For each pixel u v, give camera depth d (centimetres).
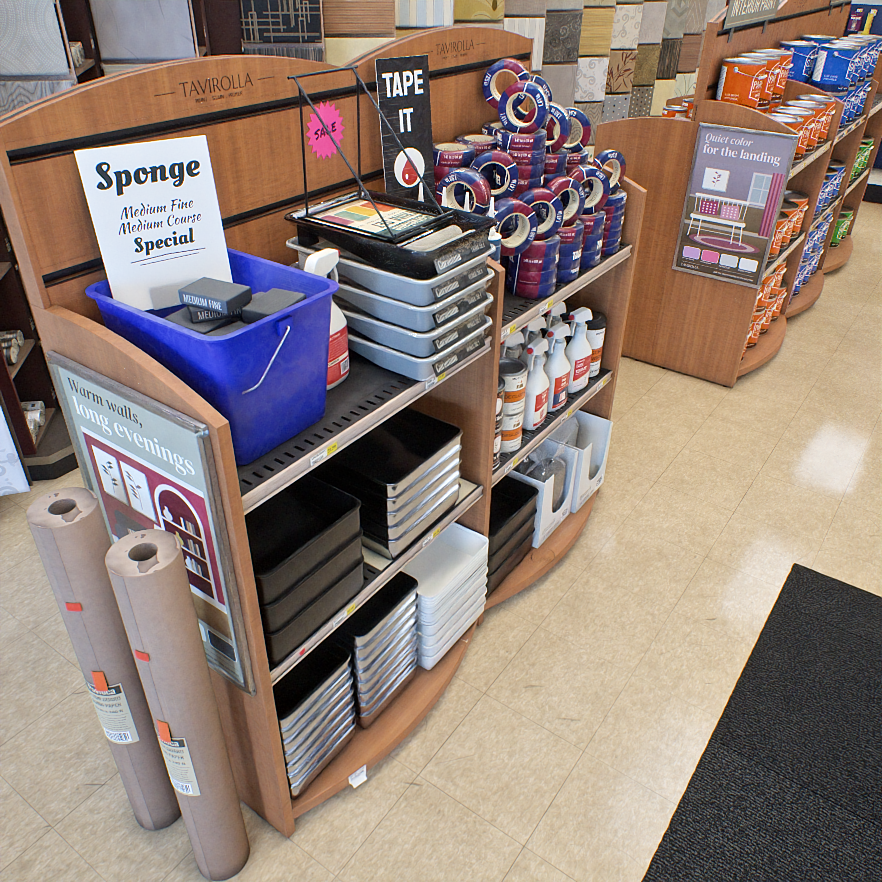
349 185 183.3
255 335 122.0
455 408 195.8
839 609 239.3
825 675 217.7
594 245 213.0
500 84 219.4
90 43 272.7
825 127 346.8
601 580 249.5
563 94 525.2
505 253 183.2
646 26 607.1
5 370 264.5
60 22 241.9
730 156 311.6
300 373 135.4
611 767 193.2
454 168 194.7
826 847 176.3
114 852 173.7
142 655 128.4
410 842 176.5
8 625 229.8
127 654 149.1
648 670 219.0
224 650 147.8
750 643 228.0
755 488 292.5
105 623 142.1
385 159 181.9
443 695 210.8
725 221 324.2
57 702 207.2
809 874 171.1
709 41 298.2
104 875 169.4
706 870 171.6
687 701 210.3
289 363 131.8
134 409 125.4
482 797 186.0
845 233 508.7
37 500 133.9
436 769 192.1
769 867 172.3
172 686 133.0
